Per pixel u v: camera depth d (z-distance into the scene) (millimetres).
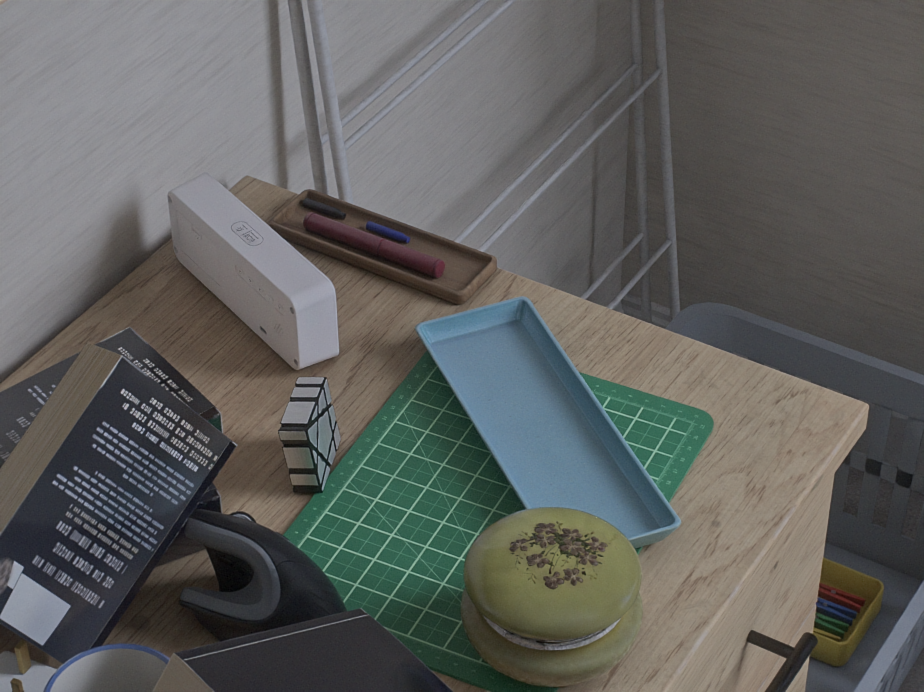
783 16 2314
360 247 1699
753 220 2493
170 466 1363
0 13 1484
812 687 2332
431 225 2160
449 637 1397
